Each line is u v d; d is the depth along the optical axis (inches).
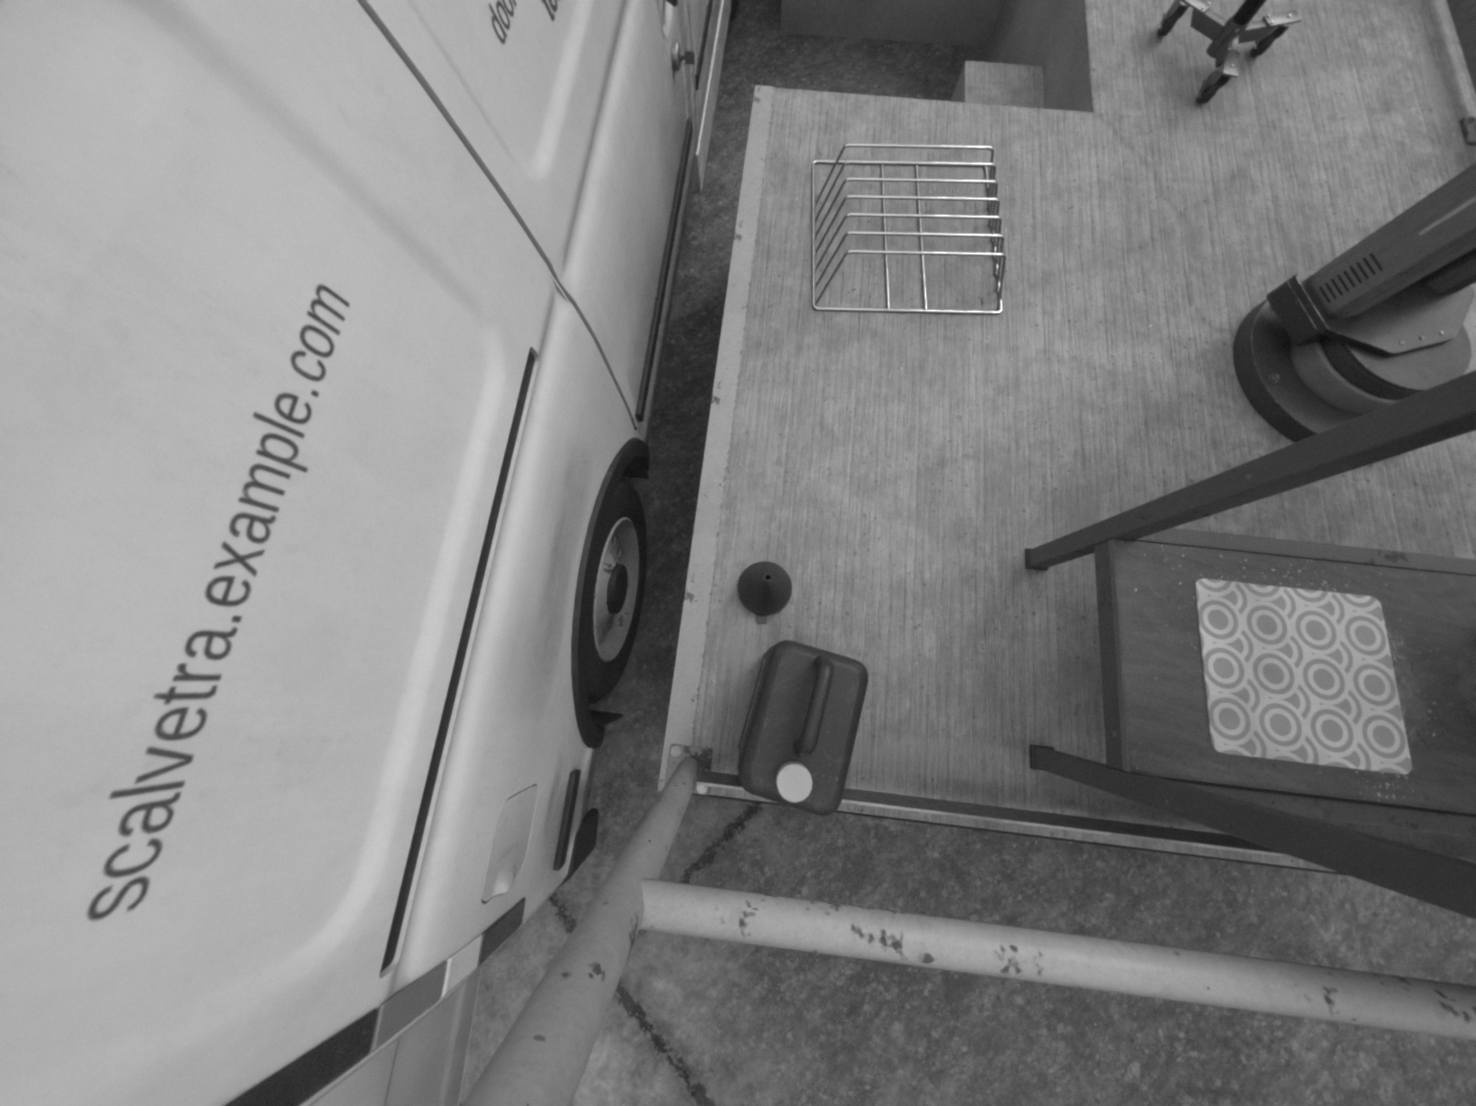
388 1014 21.67
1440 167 53.18
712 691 40.94
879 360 48.10
